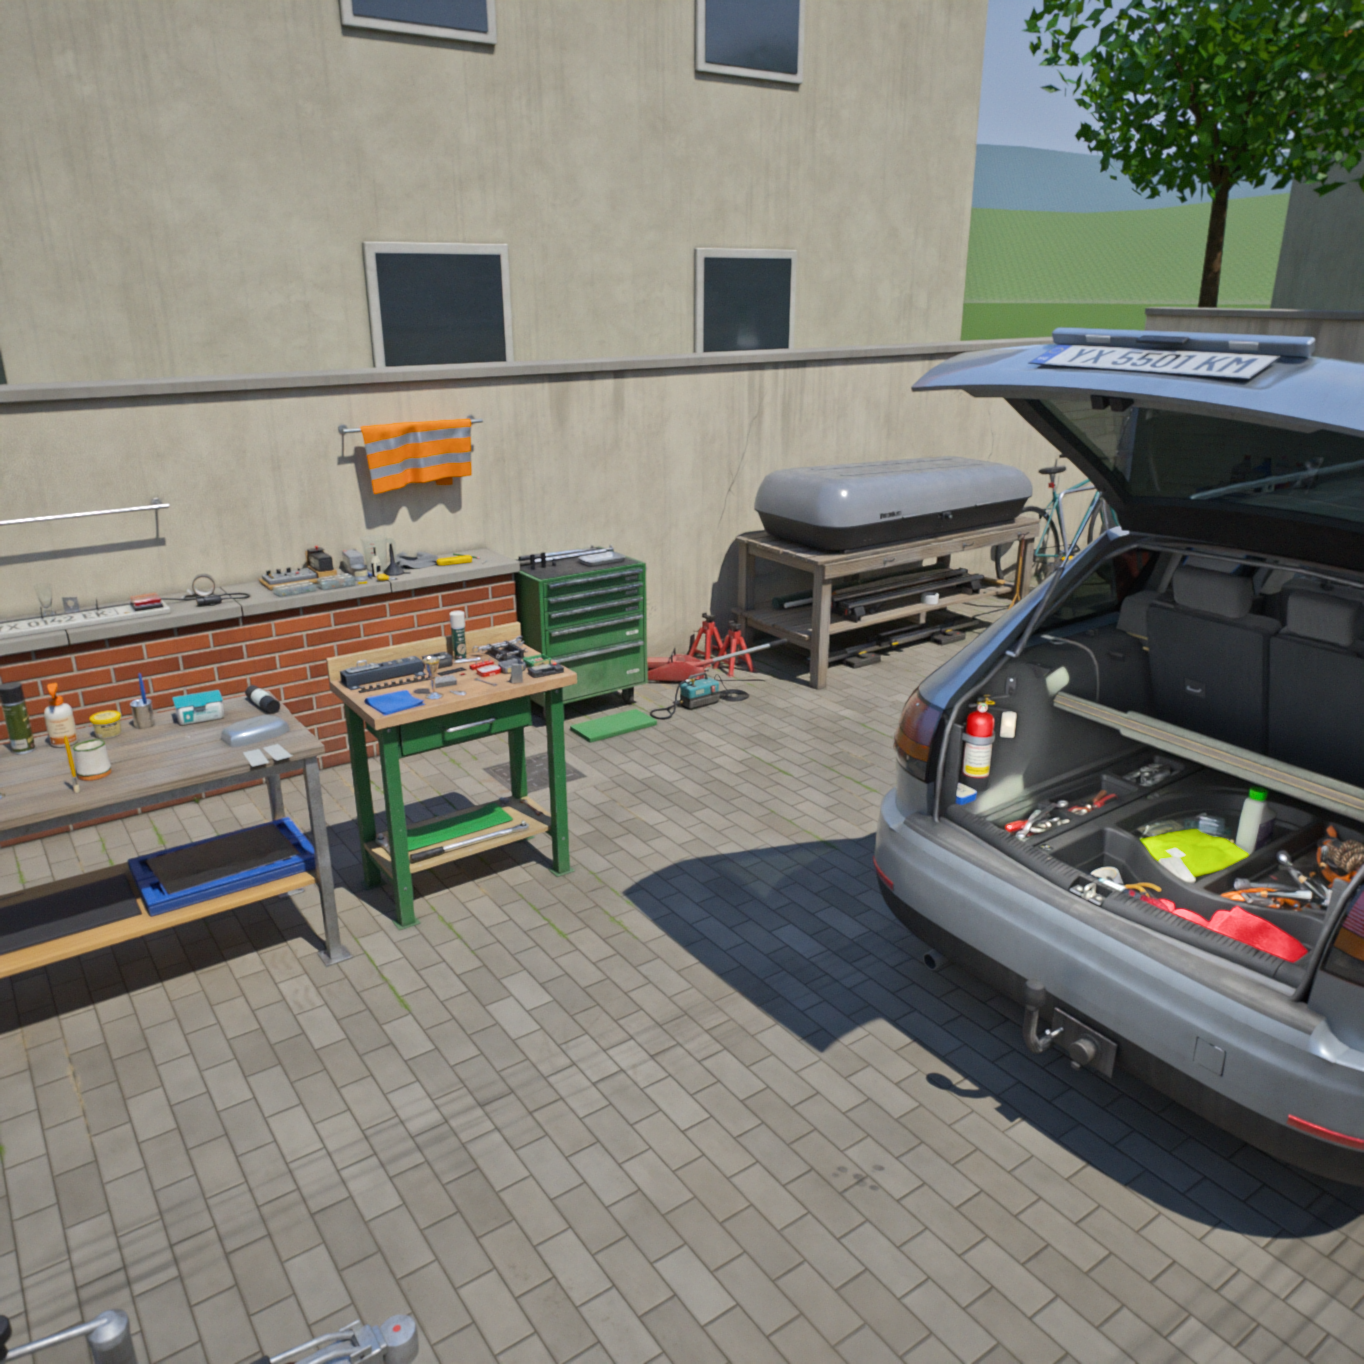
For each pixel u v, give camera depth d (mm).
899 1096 3044
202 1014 3387
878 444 7044
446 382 5258
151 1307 2420
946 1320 2388
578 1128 2930
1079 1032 2803
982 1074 3128
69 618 4359
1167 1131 2918
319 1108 3001
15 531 4394
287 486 4963
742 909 3950
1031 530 6740
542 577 5288
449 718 3716
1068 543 8539
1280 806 3418
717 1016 3375
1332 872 3120
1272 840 3328
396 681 3829
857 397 6824
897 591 6449
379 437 5041
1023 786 3489
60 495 4450
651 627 6397
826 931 3816
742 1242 2582
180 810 4693
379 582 4973
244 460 4824
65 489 4454
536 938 3777
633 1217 2651
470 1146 2869
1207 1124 2942
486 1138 2896
